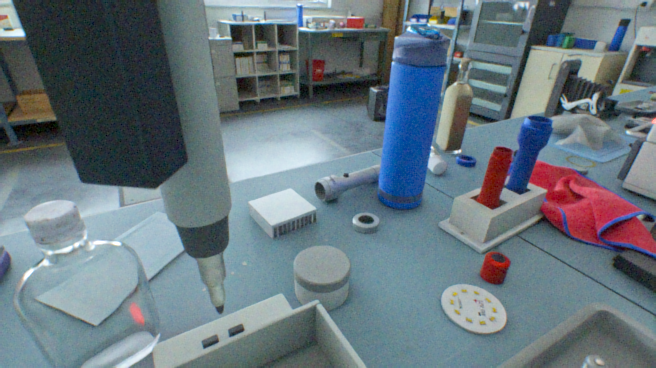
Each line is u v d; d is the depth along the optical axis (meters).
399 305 0.350
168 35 0.130
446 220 0.475
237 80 4.065
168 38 0.131
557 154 0.720
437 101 0.440
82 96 0.106
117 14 0.095
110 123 0.110
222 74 3.407
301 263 0.345
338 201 0.529
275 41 3.731
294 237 0.446
